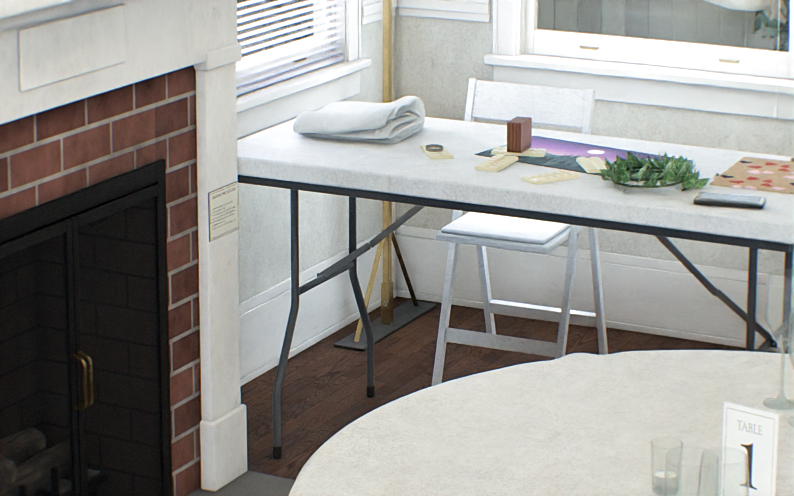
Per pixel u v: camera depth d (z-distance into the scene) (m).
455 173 5.624
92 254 5.423
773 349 6.981
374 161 5.769
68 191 4.936
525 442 3.521
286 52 6.813
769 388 3.787
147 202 5.223
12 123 4.707
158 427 5.411
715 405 3.698
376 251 7.188
